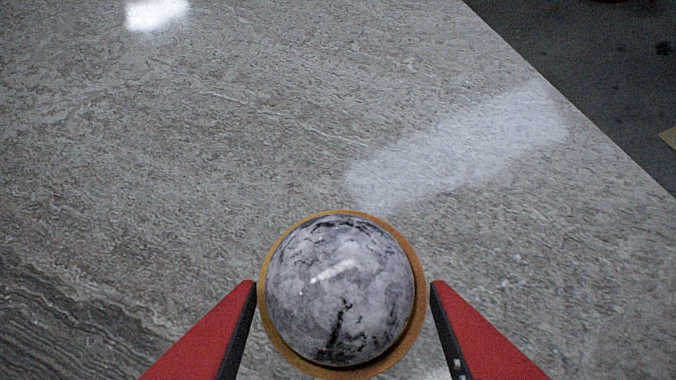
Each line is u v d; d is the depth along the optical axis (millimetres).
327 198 371
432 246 343
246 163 394
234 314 160
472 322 153
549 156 384
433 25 482
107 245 356
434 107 419
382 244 165
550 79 1612
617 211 353
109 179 391
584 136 393
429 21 486
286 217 363
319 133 408
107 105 439
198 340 146
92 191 385
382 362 180
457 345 142
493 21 1797
